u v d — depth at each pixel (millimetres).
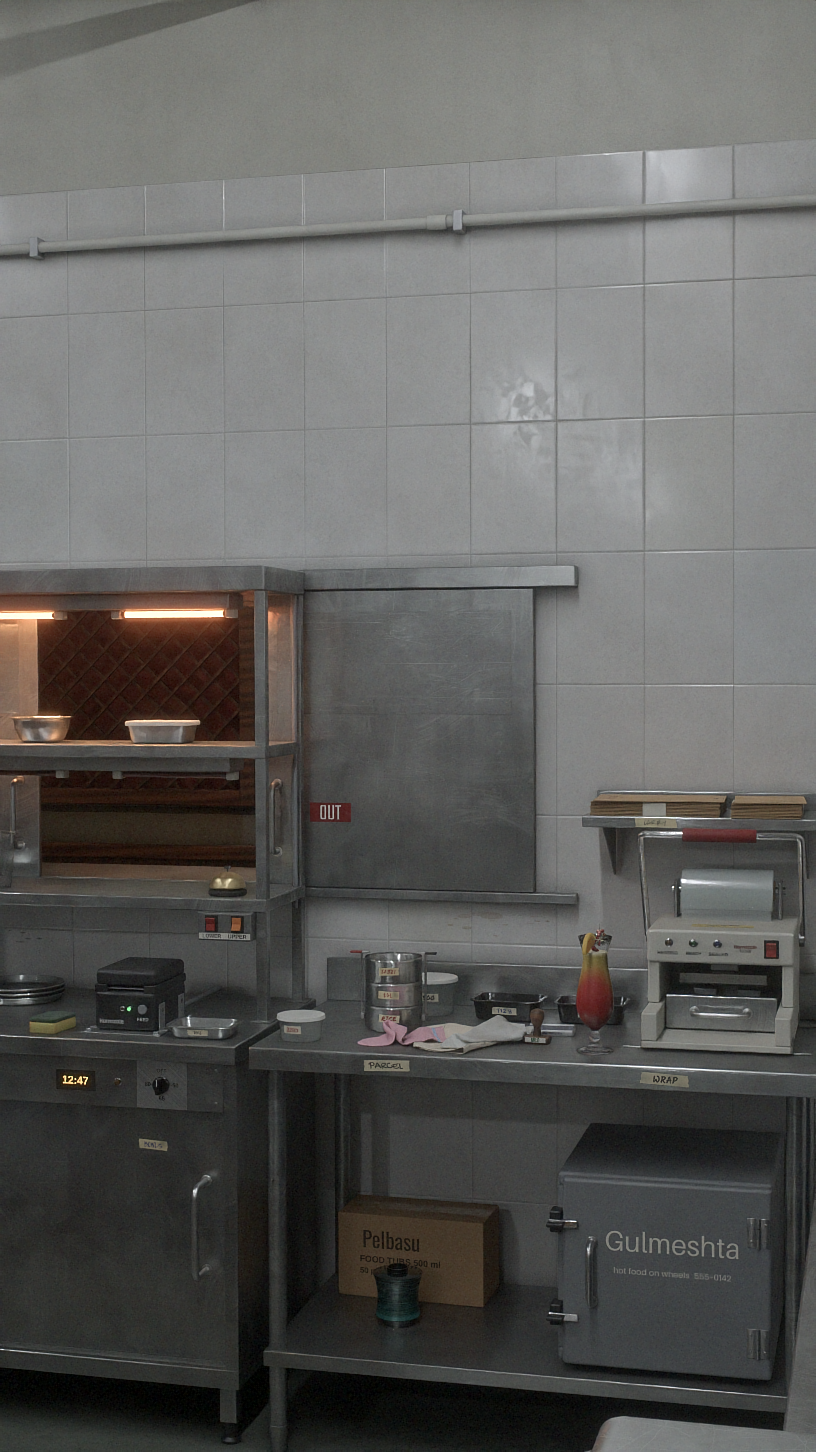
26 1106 4081
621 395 4265
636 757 4282
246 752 4146
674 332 4231
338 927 4467
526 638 4299
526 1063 3753
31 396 4618
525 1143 4372
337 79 4404
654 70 4224
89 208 4566
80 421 4588
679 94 4212
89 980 4627
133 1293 4033
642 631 4269
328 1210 4494
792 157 4156
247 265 4472
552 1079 3741
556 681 4321
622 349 4261
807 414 4166
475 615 4325
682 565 4243
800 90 4148
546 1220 4365
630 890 4294
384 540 4410
